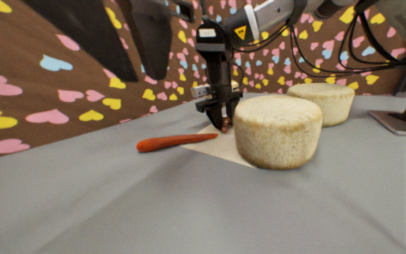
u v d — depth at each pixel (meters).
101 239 0.161
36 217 0.198
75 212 0.193
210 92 0.346
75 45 0.381
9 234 0.187
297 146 0.191
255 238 0.141
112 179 0.233
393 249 0.139
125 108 0.461
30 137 0.350
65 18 0.120
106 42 0.136
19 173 0.279
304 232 0.144
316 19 0.290
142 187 0.210
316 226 0.148
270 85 0.738
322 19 0.284
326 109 0.314
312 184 0.192
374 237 0.144
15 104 0.335
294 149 0.191
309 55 0.609
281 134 0.180
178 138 0.298
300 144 0.191
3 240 0.183
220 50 0.249
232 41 0.259
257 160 0.211
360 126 0.341
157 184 0.211
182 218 0.163
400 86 0.529
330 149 0.261
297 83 0.675
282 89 0.719
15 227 0.193
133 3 0.134
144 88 0.501
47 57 0.355
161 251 0.142
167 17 0.154
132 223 0.168
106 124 0.430
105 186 0.222
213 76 0.289
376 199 0.175
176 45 0.599
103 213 0.185
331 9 0.246
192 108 0.573
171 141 0.294
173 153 0.280
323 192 0.181
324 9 0.254
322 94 0.309
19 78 0.336
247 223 0.152
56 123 0.368
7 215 0.209
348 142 0.281
